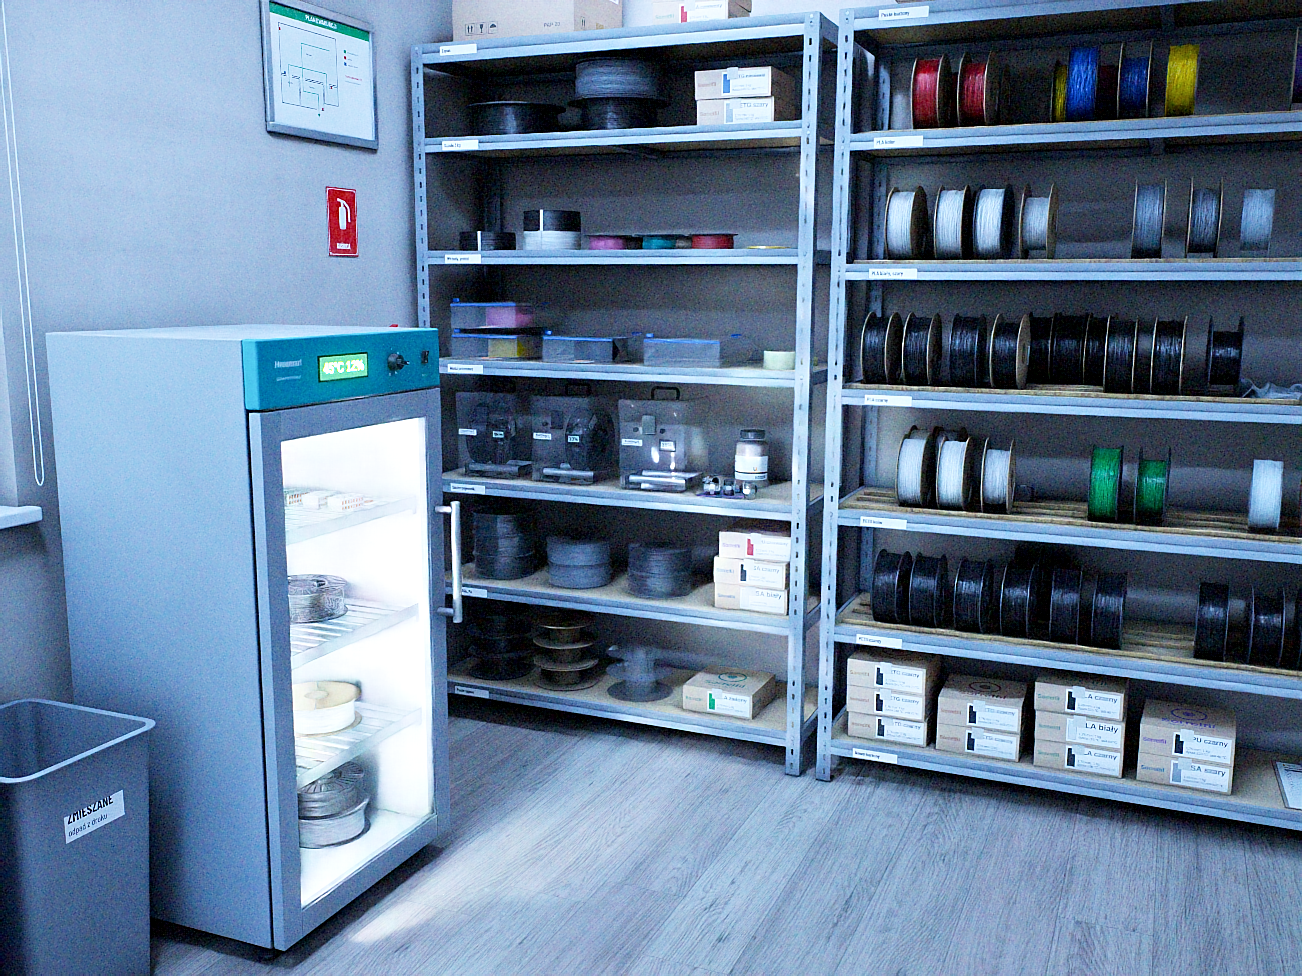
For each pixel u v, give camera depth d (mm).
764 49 3466
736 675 3646
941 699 3250
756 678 3620
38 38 2441
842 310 3139
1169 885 2799
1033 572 3135
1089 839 3024
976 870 2860
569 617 3817
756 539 3395
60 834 2161
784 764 3475
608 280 3873
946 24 3127
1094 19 3071
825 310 3610
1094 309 3317
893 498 3341
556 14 3387
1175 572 3337
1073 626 3069
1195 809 2984
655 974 2426
